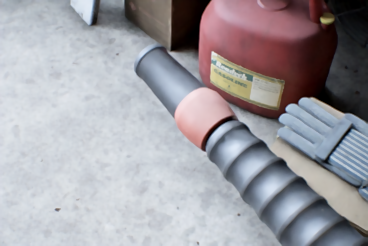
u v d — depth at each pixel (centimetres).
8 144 129.9
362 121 117.4
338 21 154.0
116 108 136.2
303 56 120.9
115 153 129.0
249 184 102.1
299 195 98.6
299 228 96.3
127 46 147.6
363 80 142.3
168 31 142.7
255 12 122.3
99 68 143.3
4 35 149.2
